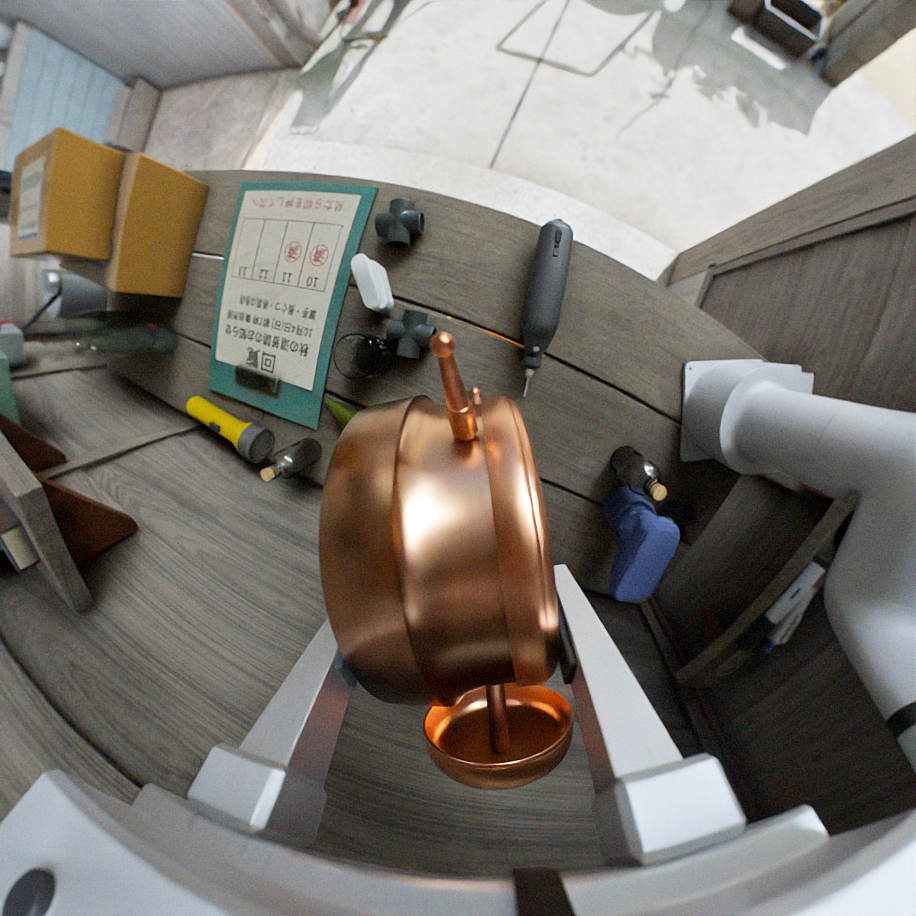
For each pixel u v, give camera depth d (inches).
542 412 13.21
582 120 24.55
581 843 4.76
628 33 17.27
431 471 2.62
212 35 15.61
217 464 14.71
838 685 5.12
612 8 15.77
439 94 25.44
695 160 23.52
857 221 7.01
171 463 12.93
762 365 8.56
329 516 2.39
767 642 8.15
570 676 2.08
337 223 11.07
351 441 2.84
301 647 8.41
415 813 5.04
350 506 2.38
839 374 8.95
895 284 5.64
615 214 28.99
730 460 9.63
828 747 4.26
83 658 4.29
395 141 28.89
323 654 2.25
